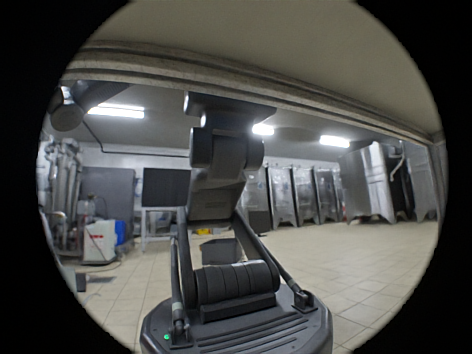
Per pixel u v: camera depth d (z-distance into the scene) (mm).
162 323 399
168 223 5846
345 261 1646
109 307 884
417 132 435
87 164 5236
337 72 254
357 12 157
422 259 1229
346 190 5375
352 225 5060
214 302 441
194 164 544
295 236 3842
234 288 470
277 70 250
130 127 4716
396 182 4417
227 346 316
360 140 6581
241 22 177
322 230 4564
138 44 185
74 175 2333
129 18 154
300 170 6529
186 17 166
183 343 317
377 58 221
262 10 164
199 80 215
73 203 2424
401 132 388
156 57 198
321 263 1682
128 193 3052
